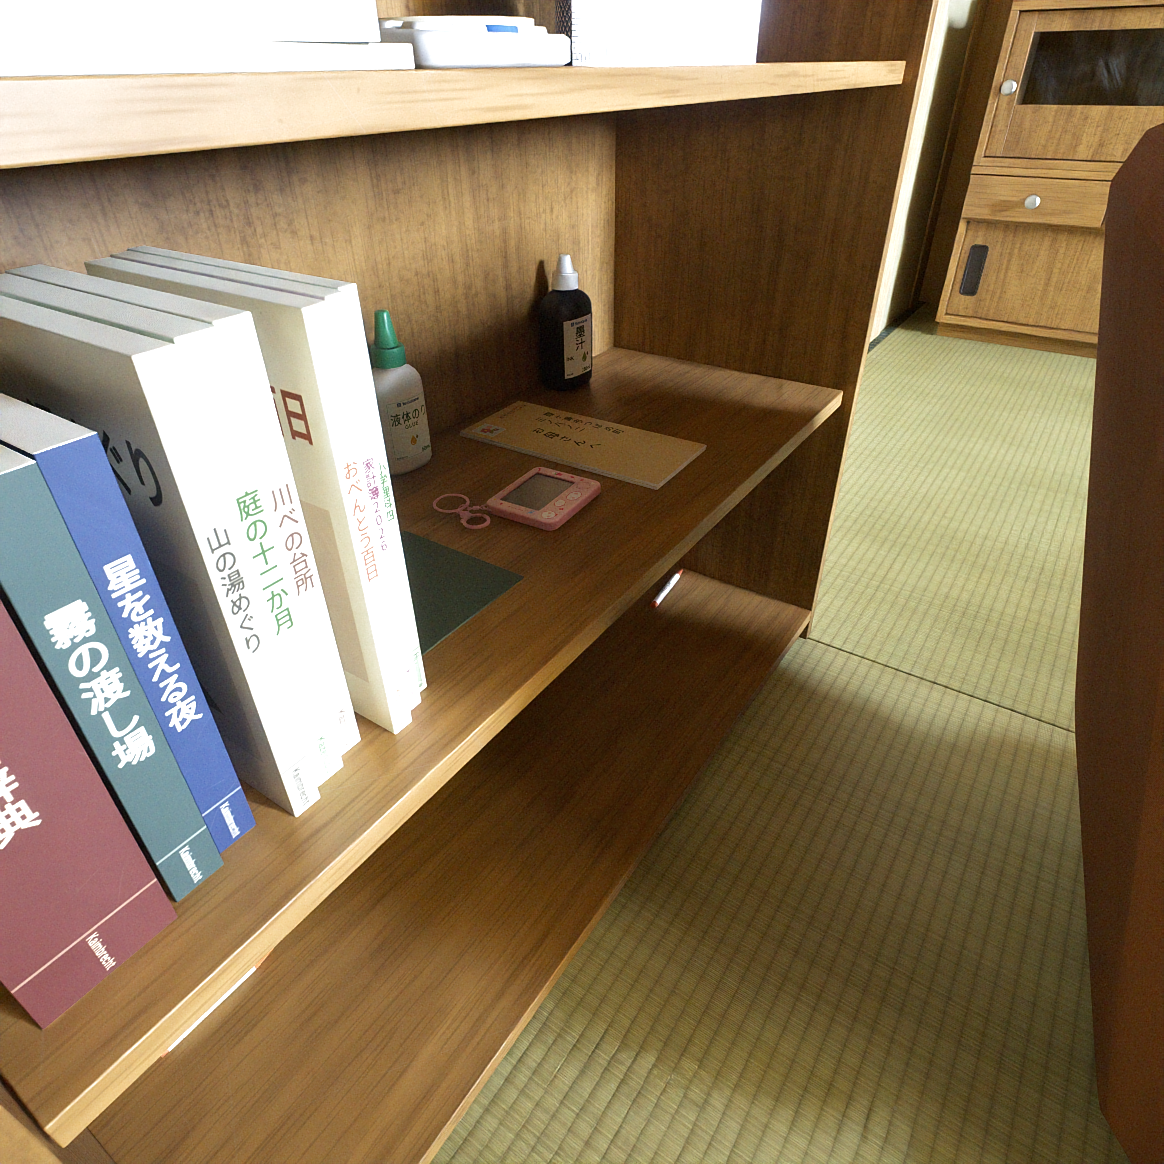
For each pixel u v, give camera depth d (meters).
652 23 0.516
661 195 0.783
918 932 0.632
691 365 0.842
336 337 0.285
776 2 0.646
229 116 0.192
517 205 0.691
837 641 0.949
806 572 0.904
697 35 0.533
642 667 0.843
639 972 0.607
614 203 0.815
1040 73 1.876
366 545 0.323
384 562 0.344
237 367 0.262
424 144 0.584
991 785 0.758
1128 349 0.390
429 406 0.678
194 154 0.448
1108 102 1.832
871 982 0.598
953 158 2.067
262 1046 0.521
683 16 0.523
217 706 0.327
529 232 0.716
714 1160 0.502
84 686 0.246
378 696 0.372
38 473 0.215
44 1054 0.260
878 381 1.715
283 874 0.316
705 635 0.889
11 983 0.250
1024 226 1.762
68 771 0.244
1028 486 1.286
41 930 0.253
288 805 0.338
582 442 0.664
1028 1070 0.545
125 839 0.270
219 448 0.259
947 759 0.787
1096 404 0.560
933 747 0.801
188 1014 0.278
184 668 0.282
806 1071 0.546
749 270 0.769
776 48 0.662
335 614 0.356
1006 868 0.680
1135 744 0.338
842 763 0.784
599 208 0.796
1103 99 1.835
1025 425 1.500
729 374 0.817
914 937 0.628
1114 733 0.413
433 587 0.487
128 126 0.174
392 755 0.370
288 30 0.208
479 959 0.570
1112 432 0.454
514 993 0.549
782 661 0.919
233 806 0.323
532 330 0.766
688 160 0.751
